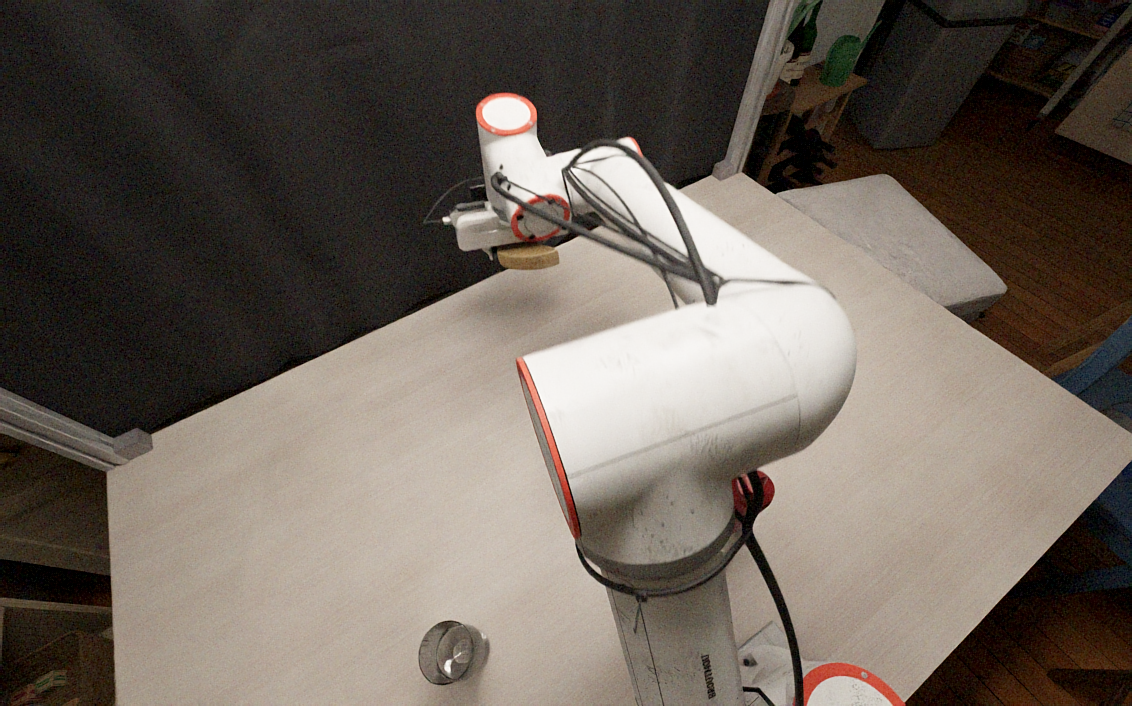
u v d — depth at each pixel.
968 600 0.655
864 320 0.946
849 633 0.637
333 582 0.698
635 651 0.320
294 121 0.634
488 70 0.737
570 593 0.678
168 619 0.677
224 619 0.675
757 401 0.240
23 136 0.507
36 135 0.514
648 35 0.848
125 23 0.490
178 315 0.733
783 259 1.054
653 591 0.267
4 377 0.658
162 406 0.849
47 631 1.119
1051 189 2.276
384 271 0.899
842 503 0.738
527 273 1.058
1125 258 1.996
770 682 0.467
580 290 1.022
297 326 0.872
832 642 0.632
